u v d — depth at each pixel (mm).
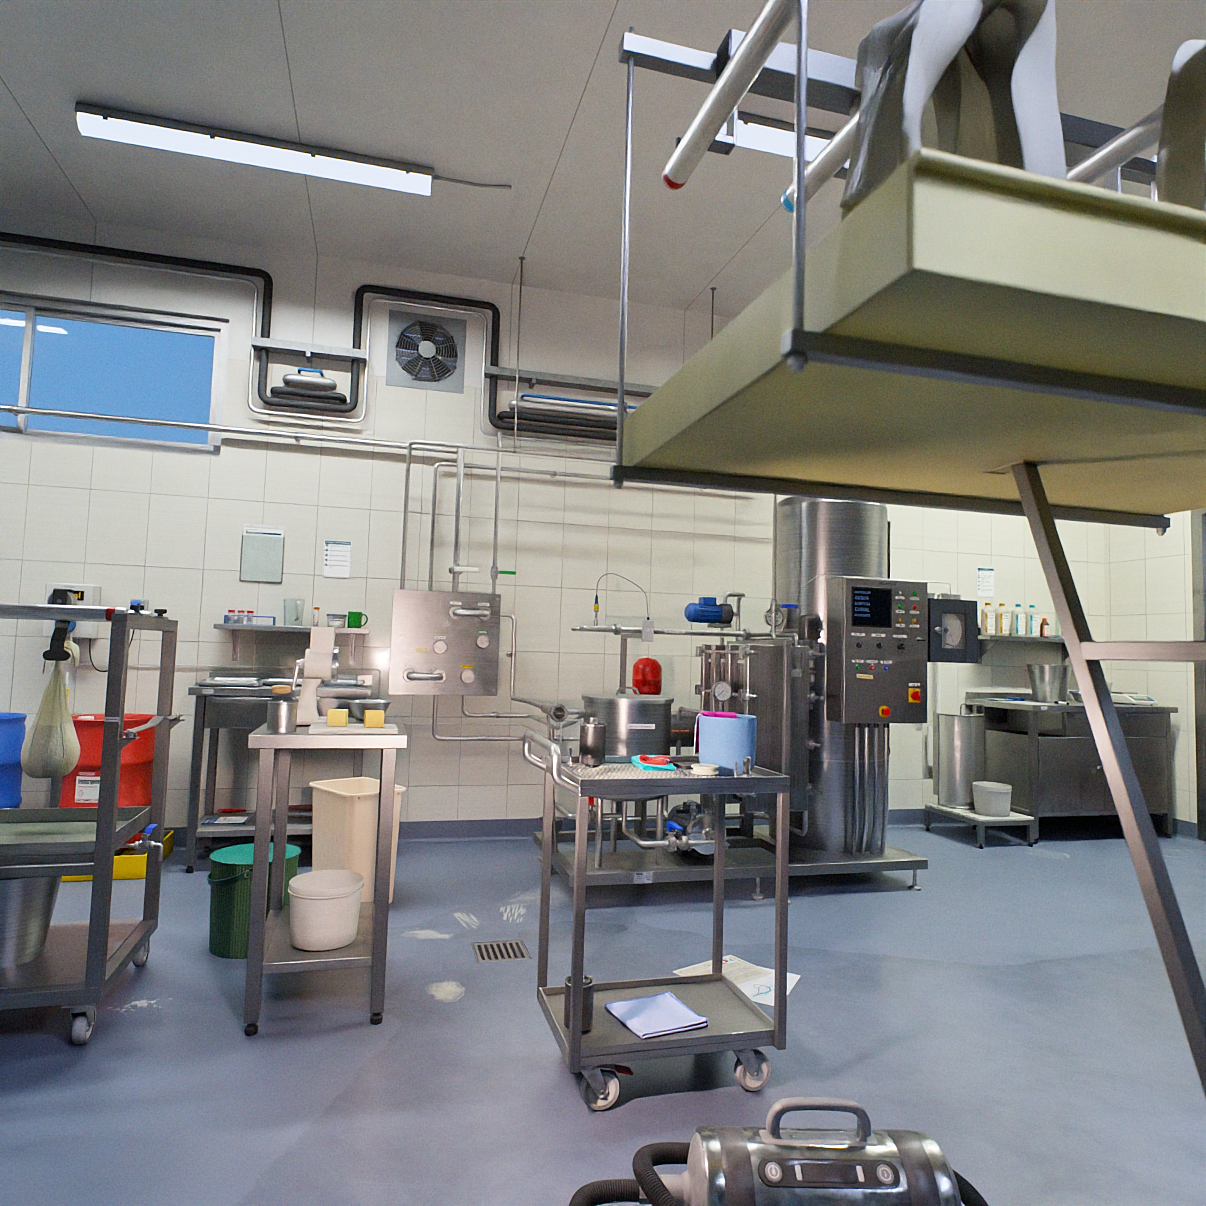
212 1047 2220
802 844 4136
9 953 2301
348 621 4481
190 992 2562
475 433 4857
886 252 601
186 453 4461
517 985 2692
